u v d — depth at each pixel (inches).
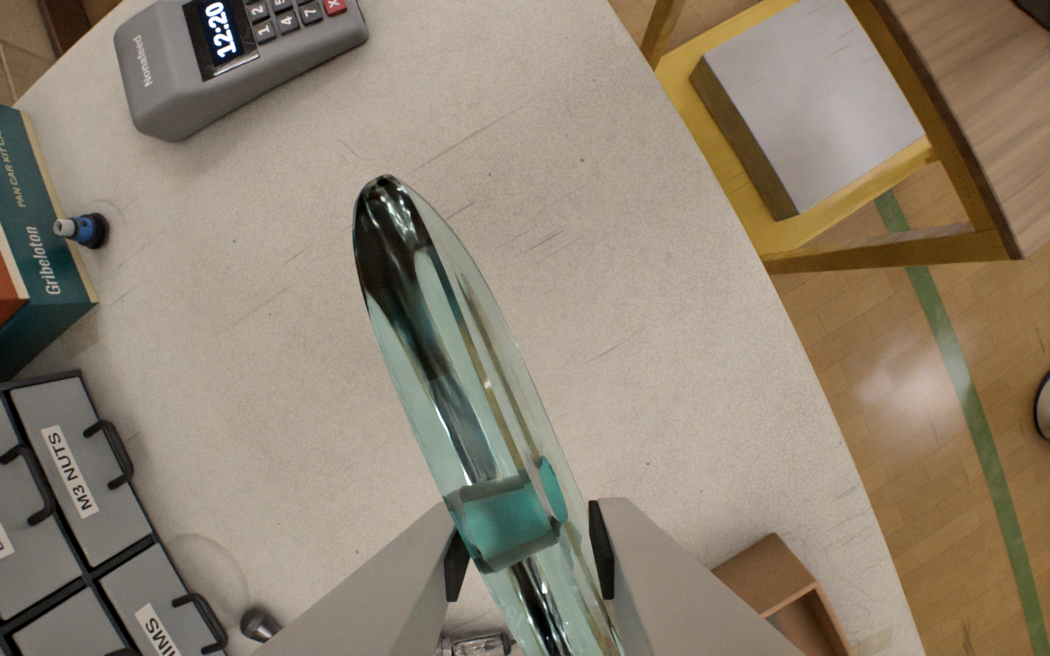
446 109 13.67
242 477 15.01
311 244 14.29
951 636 40.85
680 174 13.18
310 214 14.23
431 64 13.62
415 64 13.66
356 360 14.38
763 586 11.81
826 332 40.57
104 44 14.60
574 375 13.81
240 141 14.31
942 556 40.55
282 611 15.22
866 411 40.60
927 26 12.34
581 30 13.16
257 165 14.30
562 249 13.62
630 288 13.51
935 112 13.17
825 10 29.70
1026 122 12.18
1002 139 12.32
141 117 12.46
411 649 2.66
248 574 15.25
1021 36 11.98
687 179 13.17
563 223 13.57
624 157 13.30
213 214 14.54
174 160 14.57
